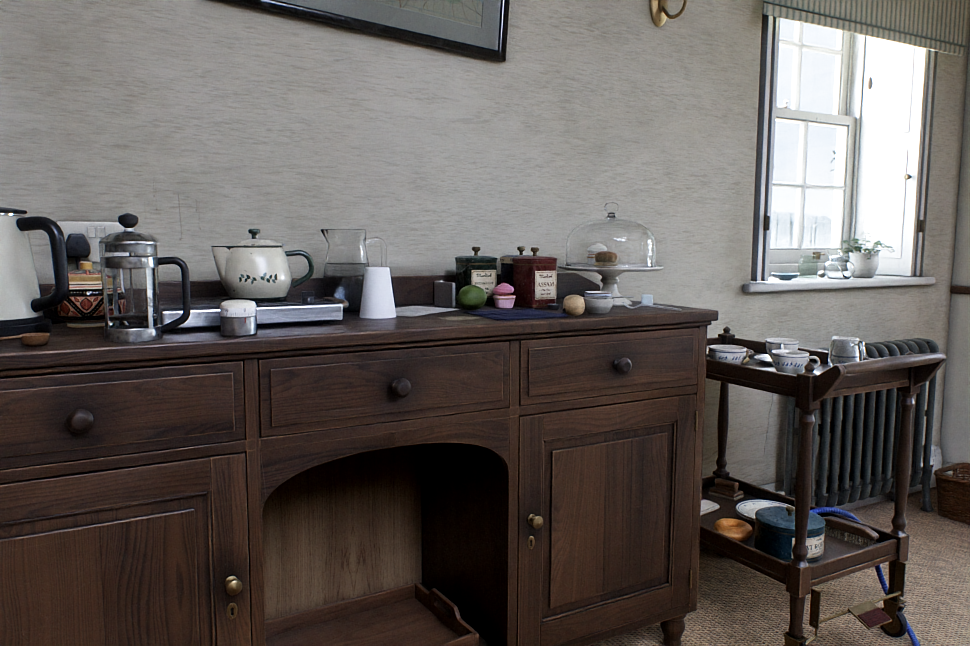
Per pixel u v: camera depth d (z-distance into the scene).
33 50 1.572
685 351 1.892
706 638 2.069
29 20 1.564
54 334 1.385
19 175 1.582
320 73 1.866
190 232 1.756
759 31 2.579
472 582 1.850
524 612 1.733
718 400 2.656
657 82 2.385
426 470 2.044
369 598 1.935
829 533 2.155
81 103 1.624
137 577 1.320
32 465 1.229
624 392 1.814
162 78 1.696
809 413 1.806
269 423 1.403
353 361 1.471
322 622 1.874
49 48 1.586
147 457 1.307
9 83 1.558
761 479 2.807
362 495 1.997
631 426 1.836
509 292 1.921
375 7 1.905
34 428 1.214
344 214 1.931
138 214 1.699
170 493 1.330
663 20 2.361
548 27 2.171
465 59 2.054
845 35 3.304
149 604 1.334
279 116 1.828
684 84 2.439
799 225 3.227
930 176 3.134
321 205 1.900
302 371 1.419
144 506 1.320
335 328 1.498
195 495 1.354
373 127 1.946
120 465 1.287
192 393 1.327
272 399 1.397
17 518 1.219
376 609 1.942
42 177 1.602
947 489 2.948
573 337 1.724
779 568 1.899
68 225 1.626
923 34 2.921
